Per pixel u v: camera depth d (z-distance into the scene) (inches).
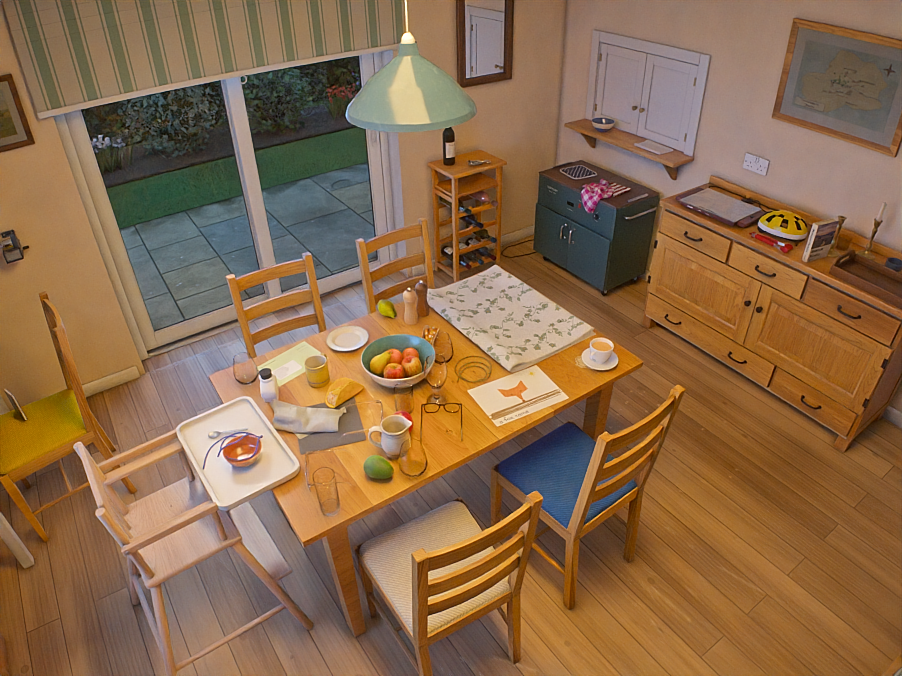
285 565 84.12
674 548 99.00
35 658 83.89
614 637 87.05
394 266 116.75
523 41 154.01
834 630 85.49
